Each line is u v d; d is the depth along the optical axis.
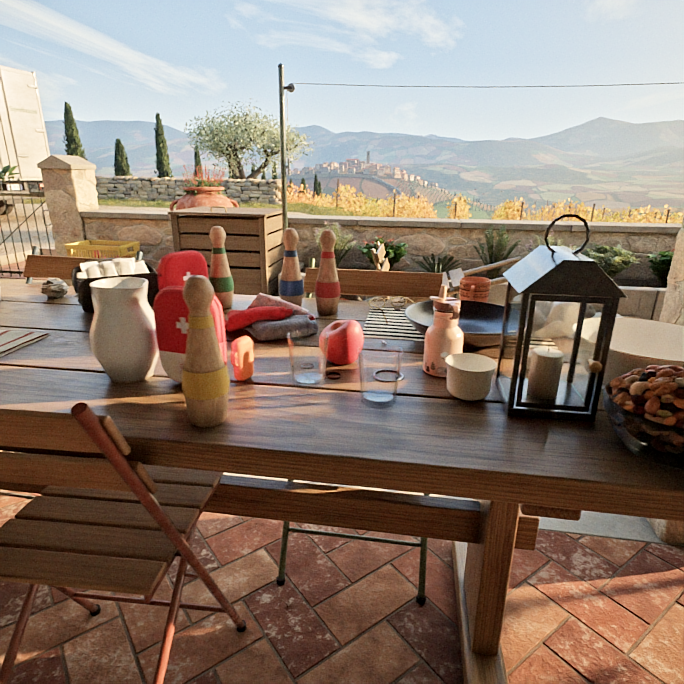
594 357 0.719
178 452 0.687
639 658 1.207
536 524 1.099
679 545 1.577
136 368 0.856
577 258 0.686
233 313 1.120
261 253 3.779
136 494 0.697
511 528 1.011
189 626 1.271
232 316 1.104
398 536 1.589
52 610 1.313
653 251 3.949
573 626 1.285
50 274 1.665
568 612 1.328
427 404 0.803
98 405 0.785
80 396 0.815
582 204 20.938
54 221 4.636
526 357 0.734
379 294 1.493
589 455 0.663
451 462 0.642
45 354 0.998
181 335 0.821
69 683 1.132
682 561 1.510
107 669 1.161
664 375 0.636
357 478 0.656
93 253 4.238
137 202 16.629
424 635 1.252
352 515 1.168
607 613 1.326
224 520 1.651
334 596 1.364
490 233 3.820
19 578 0.824
